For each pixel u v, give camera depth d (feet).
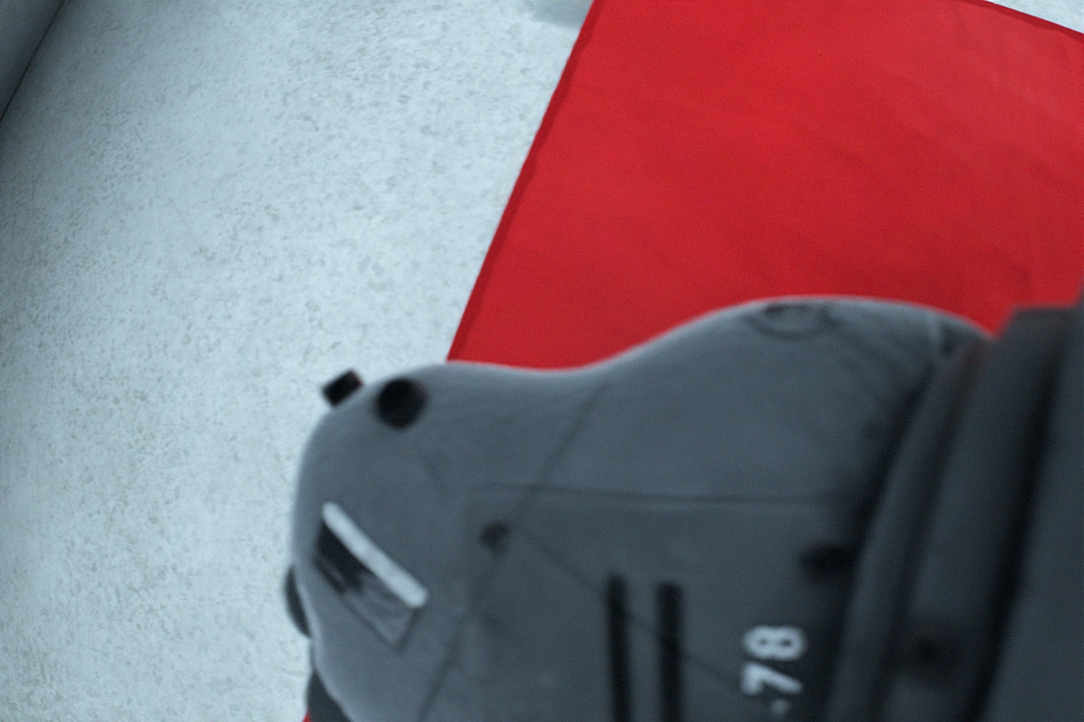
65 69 1.136
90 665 0.856
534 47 0.815
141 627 0.837
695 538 0.182
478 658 0.223
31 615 0.911
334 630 0.270
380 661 0.255
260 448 0.825
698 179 0.720
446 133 0.828
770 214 0.690
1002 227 0.612
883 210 0.654
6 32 1.112
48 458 0.948
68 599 0.889
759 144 0.706
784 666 0.170
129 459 0.891
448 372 0.269
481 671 0.223
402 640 0.244
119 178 1.007
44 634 0.895
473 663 0.225
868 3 0.695
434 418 0.248
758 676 0.173
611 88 0.770
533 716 0.216
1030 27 0.630
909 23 0.676
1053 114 0.609
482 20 0.847
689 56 0.749
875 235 0.652
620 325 0.716
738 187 0.705
